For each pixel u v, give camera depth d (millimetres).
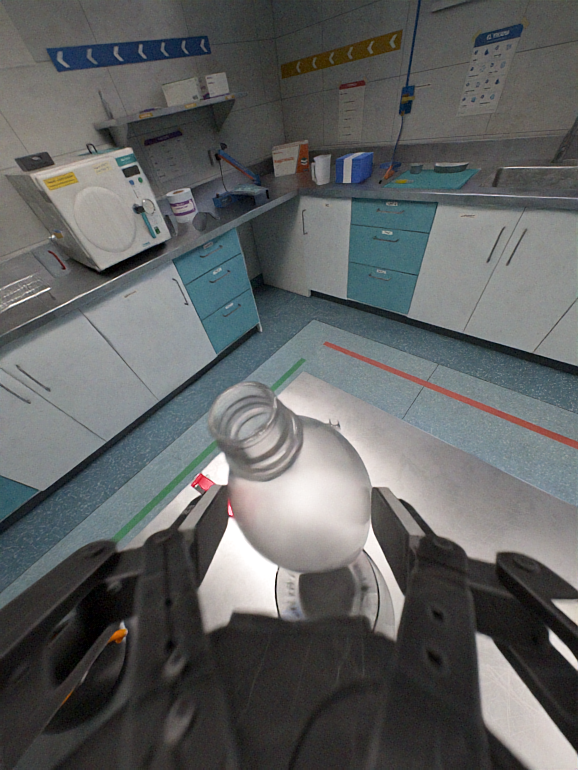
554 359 1573
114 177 1131
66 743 313
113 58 1352
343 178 1726
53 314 1131
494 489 422
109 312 1310
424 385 1666
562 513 388
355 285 2088
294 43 1833
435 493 431
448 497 425
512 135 1475
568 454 1273
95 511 1442
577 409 1414
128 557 78
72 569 67
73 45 1242
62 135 1338
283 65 1957
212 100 1518
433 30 1417
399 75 1607
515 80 1353
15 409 1195
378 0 1473
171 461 1577
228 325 1947
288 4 1723
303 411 579
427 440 493
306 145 2020
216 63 1690
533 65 1292
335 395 595
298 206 1981
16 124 1219
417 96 1615
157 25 1419
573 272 1238
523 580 62
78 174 1046
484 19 1297
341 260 2022
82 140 1398
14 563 1325
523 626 63
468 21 1330
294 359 2005
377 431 520
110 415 1556
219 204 1756
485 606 66
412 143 1772
